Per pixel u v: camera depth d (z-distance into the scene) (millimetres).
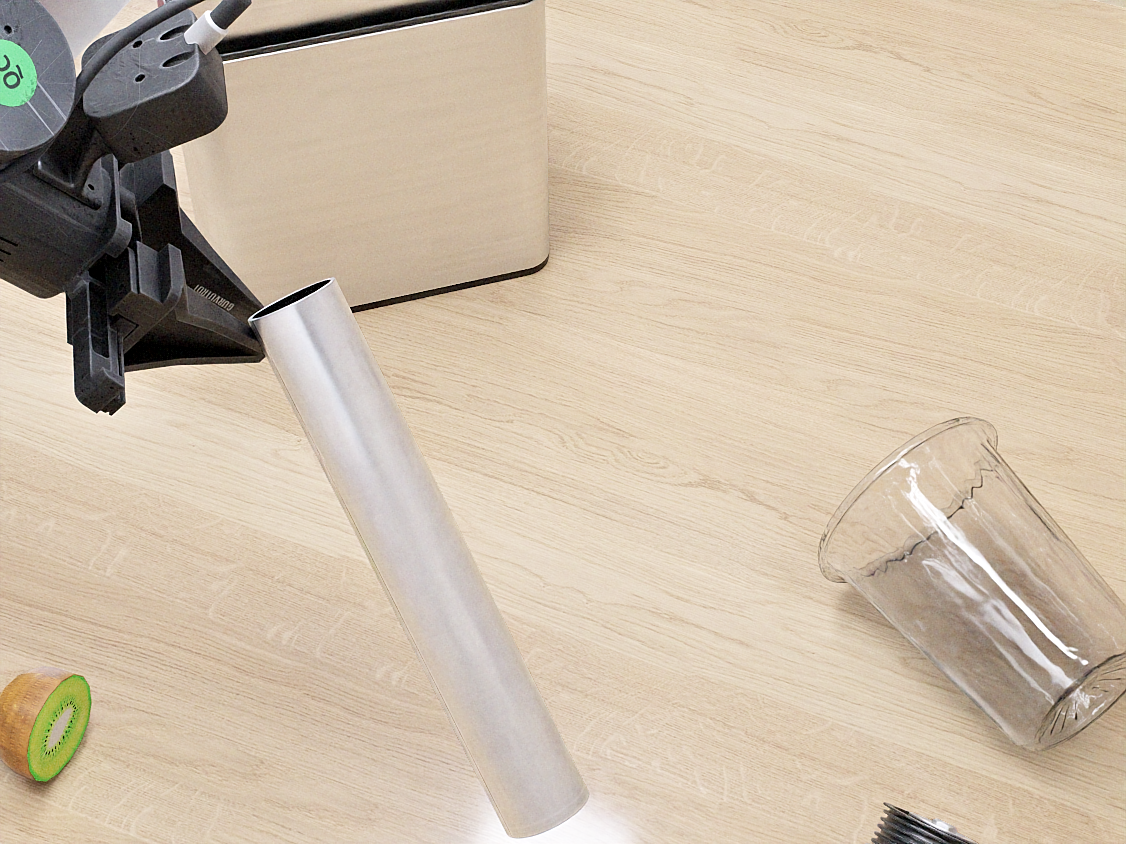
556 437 1283
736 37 1532
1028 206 1412
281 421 1294
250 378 1317
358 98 1238
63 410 1301
